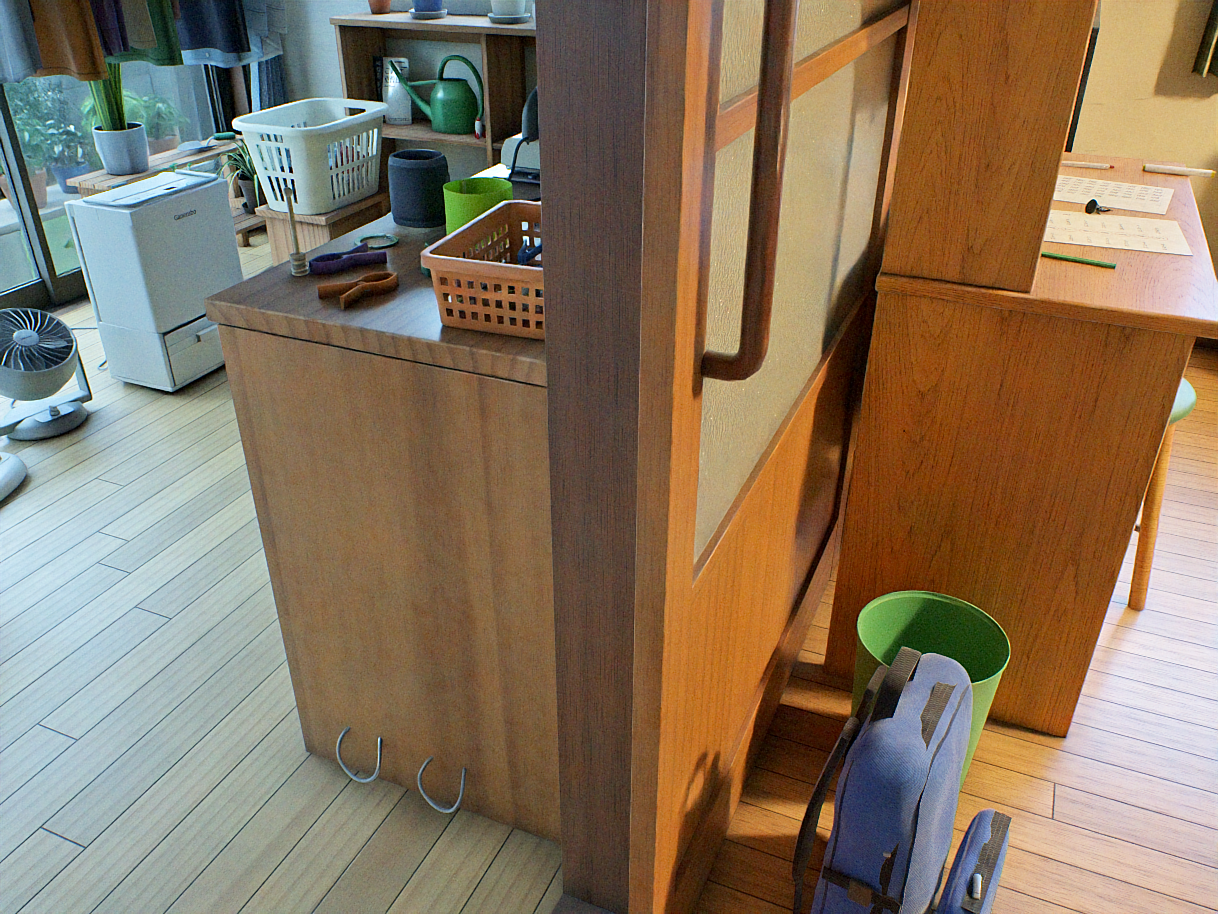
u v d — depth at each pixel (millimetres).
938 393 1420
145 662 1757
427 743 1437
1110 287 1327
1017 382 1368
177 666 1748
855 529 1578
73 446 2432
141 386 2723
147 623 1850
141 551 2049
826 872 1134
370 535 1278
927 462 1476
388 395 1154
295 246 1258
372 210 3313
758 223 746
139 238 2449
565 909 1331
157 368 2627
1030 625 1533
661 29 647
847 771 1091
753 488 1130
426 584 1279
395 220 1458
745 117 805
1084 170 1875
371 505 1252
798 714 1650
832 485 1799
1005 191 1262
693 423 837
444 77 3555
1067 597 1487
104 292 2573
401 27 3235
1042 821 1461
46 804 1485
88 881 1370
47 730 1615
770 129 711
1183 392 1734
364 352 1140
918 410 1444
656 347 758
